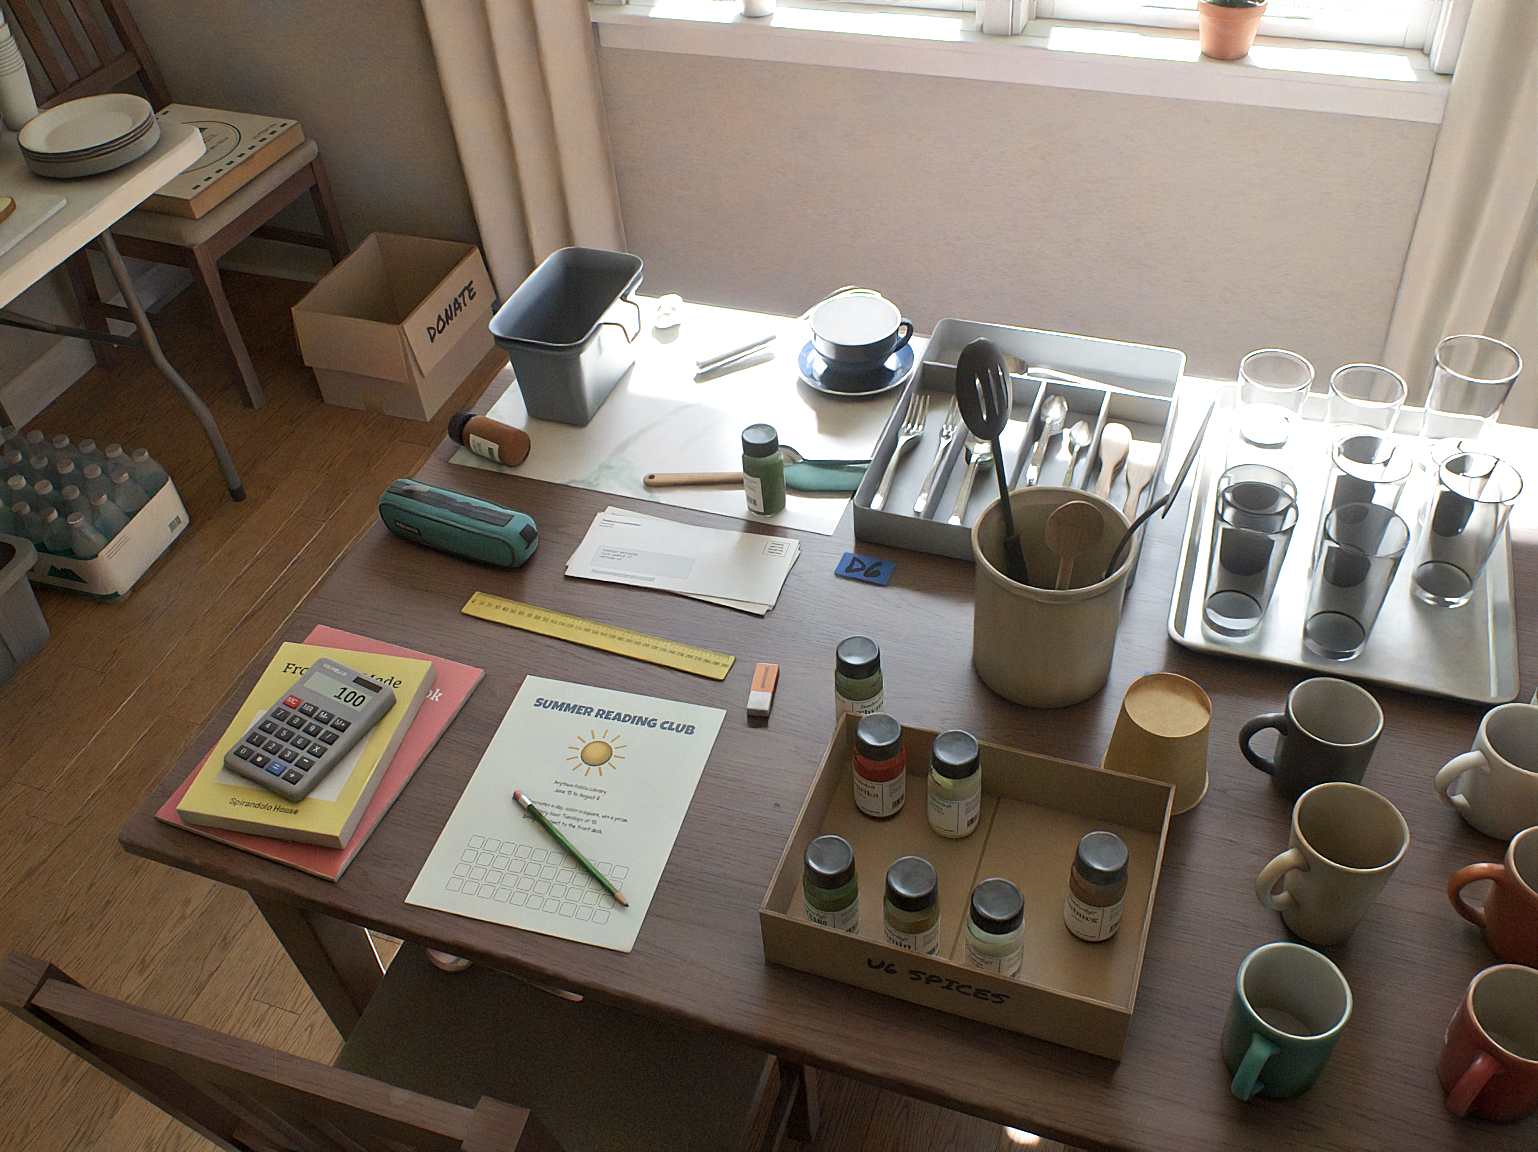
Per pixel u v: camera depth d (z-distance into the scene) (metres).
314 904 1.249
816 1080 1.871
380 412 3.058
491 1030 1.453
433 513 1.546
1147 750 1.209
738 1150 1.420
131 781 2.332
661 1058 1.419
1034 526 1.365
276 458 2.966
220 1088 1.040
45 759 2.380
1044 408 1.645
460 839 1.279
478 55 2.815
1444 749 1.283
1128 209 2.634
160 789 1.346
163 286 3.459
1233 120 2.450
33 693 2.498
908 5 2.595
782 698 1.382
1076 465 1.609
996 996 1.079
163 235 2.825
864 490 1.552
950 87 2.592
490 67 2.837
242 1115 1.115
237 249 3.524
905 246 2.858
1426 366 2.560
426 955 1.525
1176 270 2.684
